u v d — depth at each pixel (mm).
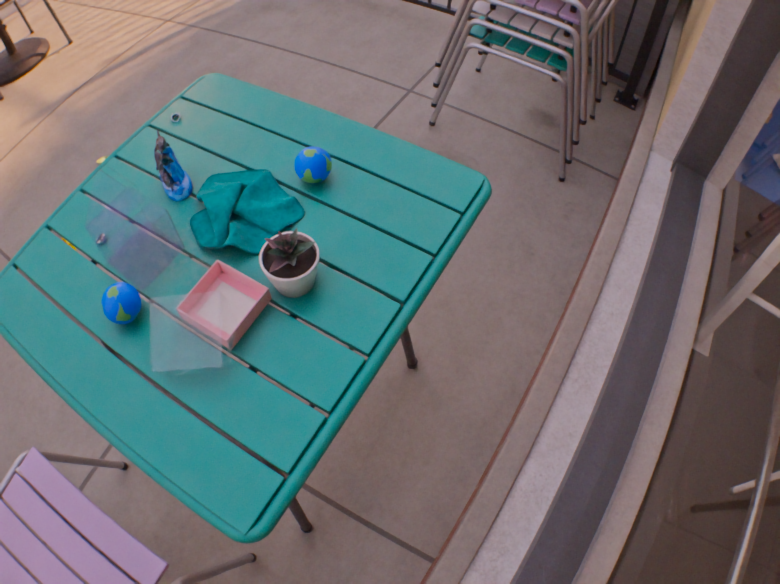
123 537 849
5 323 766
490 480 907
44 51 2427
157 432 687
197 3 2619
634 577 1205
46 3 2215
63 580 791
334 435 704
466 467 1379
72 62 2382
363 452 1399
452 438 1420
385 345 764
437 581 816
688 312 1106
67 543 830
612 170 1944
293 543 1271
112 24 2570
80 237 857
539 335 1580
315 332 769
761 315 1621
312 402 718
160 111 1029
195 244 847
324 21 2452
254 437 689
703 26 1020
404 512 1318
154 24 2520
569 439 963
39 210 1831
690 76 1122
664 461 1372
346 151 954
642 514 1296
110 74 2283
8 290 800
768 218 1863
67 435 1386
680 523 1274
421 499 1336
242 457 675
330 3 2555
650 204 1267
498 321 1603
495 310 1622
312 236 856
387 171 930
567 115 1664
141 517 1282
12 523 835
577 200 1857
